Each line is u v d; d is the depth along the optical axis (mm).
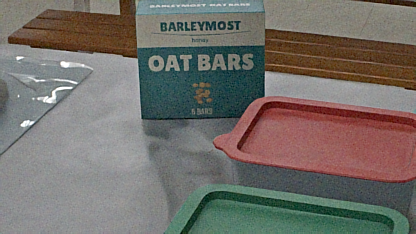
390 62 2313
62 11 2745
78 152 951
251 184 883
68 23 2641
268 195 705
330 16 3962
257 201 705
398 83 2220
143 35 973
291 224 680
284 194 705
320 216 688
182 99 1009
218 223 684
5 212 841
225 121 1012
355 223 678
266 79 1118
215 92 1005
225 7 975
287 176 896
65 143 971
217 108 1014
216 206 706
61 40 2511
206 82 999
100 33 2555
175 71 993
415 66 2286
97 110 1046
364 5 4100
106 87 1106
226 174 902
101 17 2680
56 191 877
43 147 963
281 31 2534
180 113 1017
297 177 893
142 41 976
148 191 875
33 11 4127
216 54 983
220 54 983
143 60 987
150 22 966
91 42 2489
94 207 849
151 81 998
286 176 896
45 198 865
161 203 854
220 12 962
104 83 1118
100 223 823
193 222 682
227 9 969
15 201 860
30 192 876
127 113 1037
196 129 996
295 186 877
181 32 971
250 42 977
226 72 993
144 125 1007
